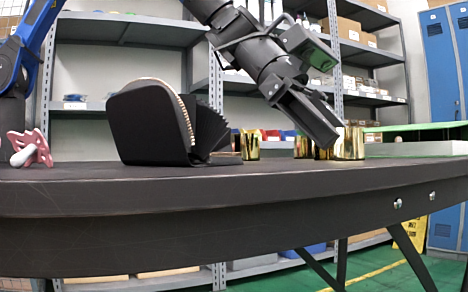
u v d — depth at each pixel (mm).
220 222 219
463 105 1923
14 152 405
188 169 249
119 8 2039
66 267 172
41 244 166
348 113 2955
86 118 1943
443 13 1976
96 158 1978
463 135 637
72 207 149
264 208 234
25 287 1345
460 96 1941
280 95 388
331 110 464
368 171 242
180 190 175
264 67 440
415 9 2650
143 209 166
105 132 2006
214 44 472
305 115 404
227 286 1926
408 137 769
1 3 1628
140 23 1762
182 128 272
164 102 271
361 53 2628
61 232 172
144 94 285
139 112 298
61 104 1484
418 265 411
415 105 2762
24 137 274
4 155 392
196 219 211
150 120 291
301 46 383
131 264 191
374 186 245
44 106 1441
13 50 382
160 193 170
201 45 2311
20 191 137
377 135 2582
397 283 1759
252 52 448
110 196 158
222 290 1859
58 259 170
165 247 201
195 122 295
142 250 194
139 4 2102
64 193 148
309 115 402
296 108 410
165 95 267
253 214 230
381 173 249
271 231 237
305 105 376
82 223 178
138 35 1955
